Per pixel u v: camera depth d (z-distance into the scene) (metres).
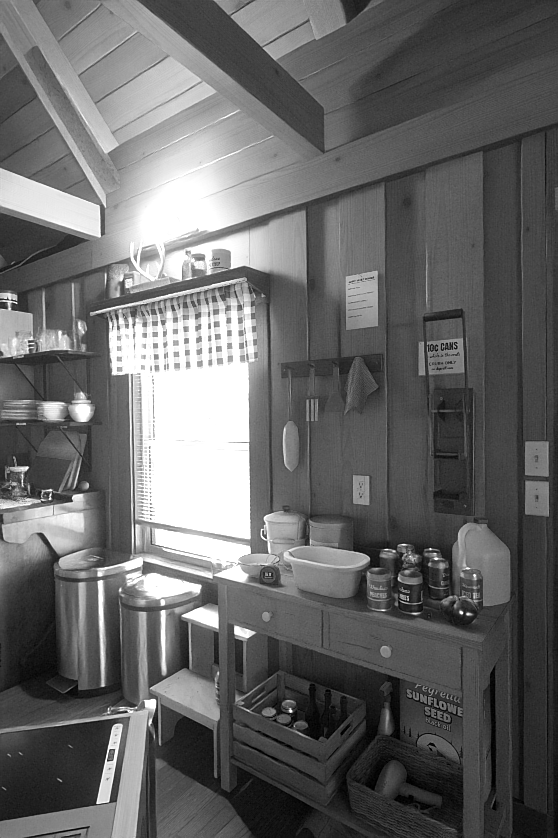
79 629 2.465
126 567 2.562
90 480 3.082
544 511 1.583
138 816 0.950
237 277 2.108
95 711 2.363
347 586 1.590
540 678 1.606
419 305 1.833
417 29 1.795
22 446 3.613
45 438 3.300
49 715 2.336
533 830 1.629
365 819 1.531
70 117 2.656
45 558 2.727
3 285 3.627
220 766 1.930
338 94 1.992
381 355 1.890
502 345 1.667
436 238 1.773
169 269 2.635
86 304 3.063
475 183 1.689
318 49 2.042
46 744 1.149
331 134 2.015
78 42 2.488
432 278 1.784
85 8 2.350
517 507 1.651
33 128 2.775
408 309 1.859
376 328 1.918
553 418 1.567
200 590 2.377
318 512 2.117
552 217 1.555
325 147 2.033
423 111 1.789
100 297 2.975
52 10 2.423
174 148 2.564
